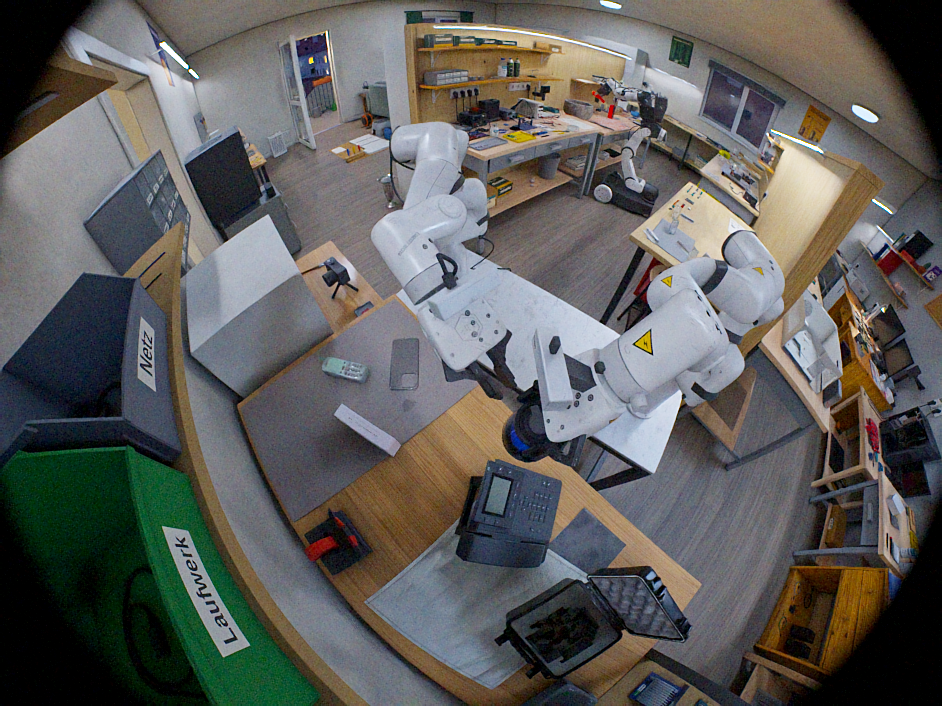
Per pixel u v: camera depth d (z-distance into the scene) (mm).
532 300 1119
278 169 3644
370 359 802
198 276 695
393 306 904
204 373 642
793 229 696
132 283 158
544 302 1114
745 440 1423
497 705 268
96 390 143
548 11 3565
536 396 452
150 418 120
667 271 323
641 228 1248
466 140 653
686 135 3706
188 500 114
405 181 2501
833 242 397
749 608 656
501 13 4244
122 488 76
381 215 2681
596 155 2531
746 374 1533
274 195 1950
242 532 370
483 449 674
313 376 767
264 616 87
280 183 3316
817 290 1123
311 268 1212
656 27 2437
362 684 217
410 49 1355
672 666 222
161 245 303
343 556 497
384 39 1418
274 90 3225
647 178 3444
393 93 1807
